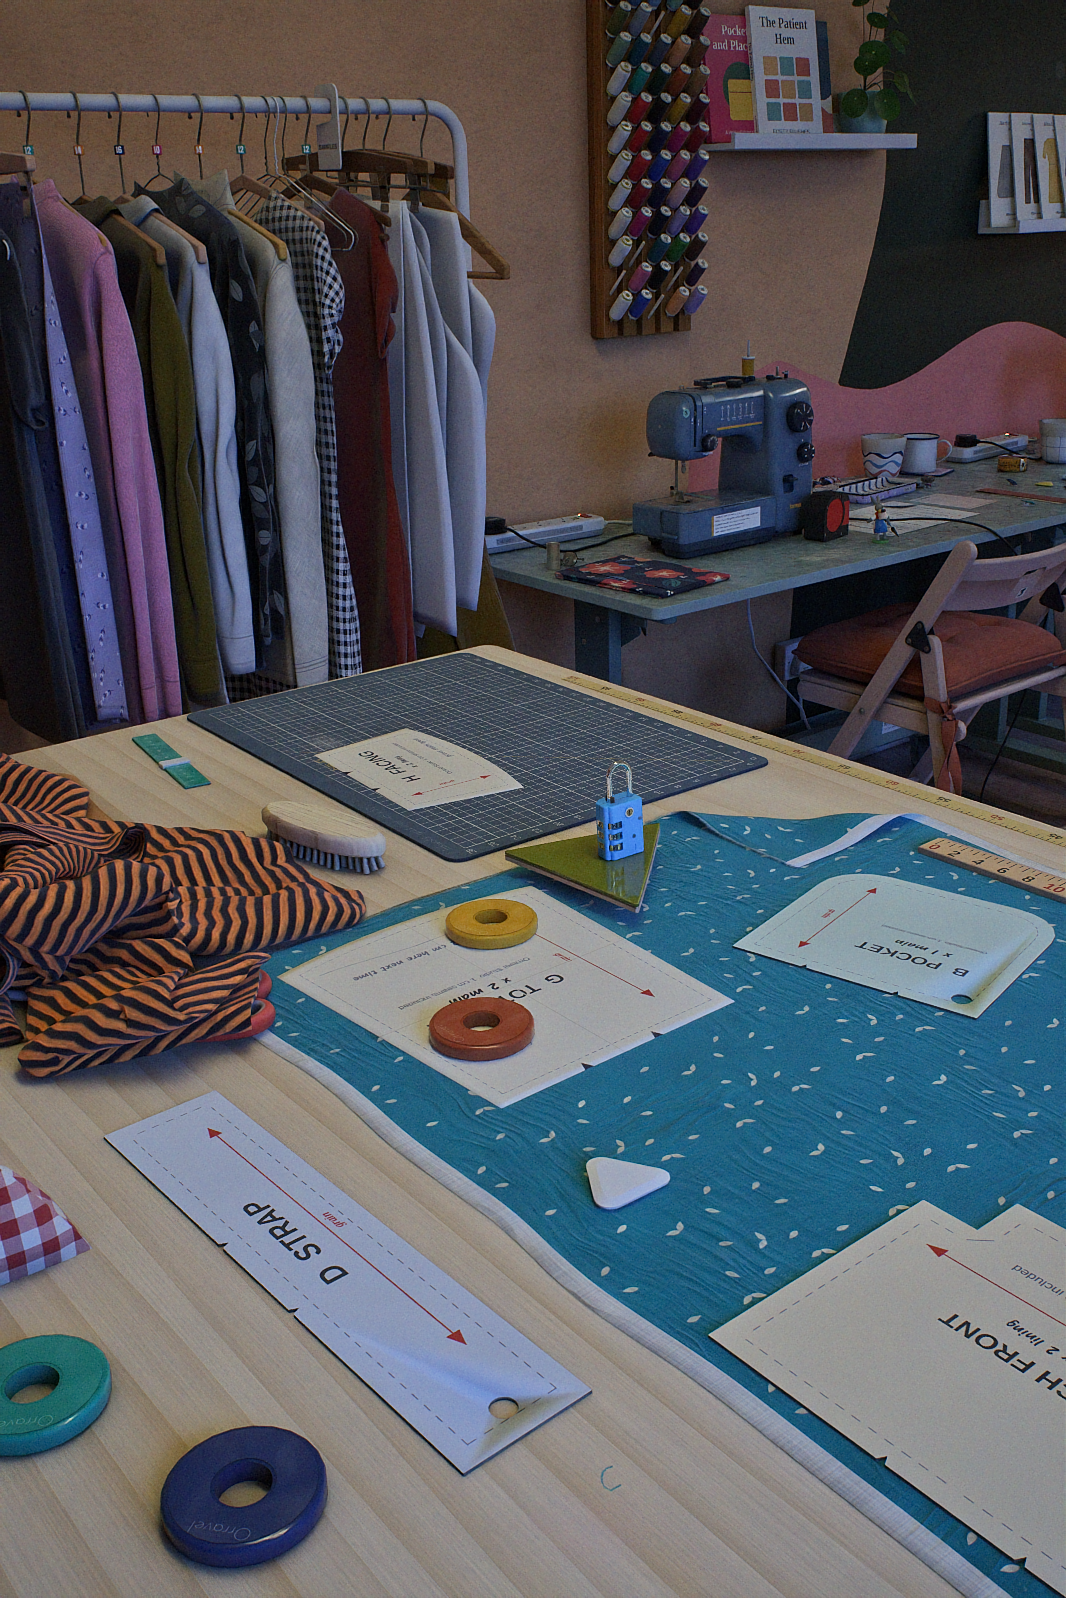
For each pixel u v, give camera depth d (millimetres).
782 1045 852
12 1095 827
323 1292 667
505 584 3029
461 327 2297
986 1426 584
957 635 2947
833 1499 556
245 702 1465
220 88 2414
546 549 2730
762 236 3271
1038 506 3156
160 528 2048
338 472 2380
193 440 2043
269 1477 566
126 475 1996
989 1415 589
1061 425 3577
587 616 2819
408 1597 522
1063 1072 818
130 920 959
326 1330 644
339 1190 736
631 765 1273
